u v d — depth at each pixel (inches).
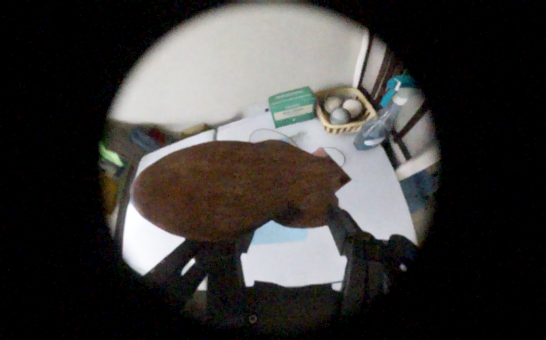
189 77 17.72
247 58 16.71
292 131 19.13
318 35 13.83
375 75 13.91
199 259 2.40
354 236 2.20
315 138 17.70
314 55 16.78
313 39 14.43
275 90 22.77
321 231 12.95
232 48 14.96
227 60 16.52
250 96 23.45
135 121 22.70
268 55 16.61
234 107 25.44
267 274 12.35
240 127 22.27
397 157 14.39
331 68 18.81
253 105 24.76
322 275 11.11
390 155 15.92
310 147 17.32
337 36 13.69
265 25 12.54
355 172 14.48
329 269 11.16
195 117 26.15
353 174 14.46
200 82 19.04
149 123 24.50
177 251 2.11
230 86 20.87
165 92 18.96
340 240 2.71
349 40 14.00
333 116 15.84
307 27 12.86
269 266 12.68
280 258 12.79
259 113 23.32
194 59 15.24
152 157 26.21
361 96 15.81
